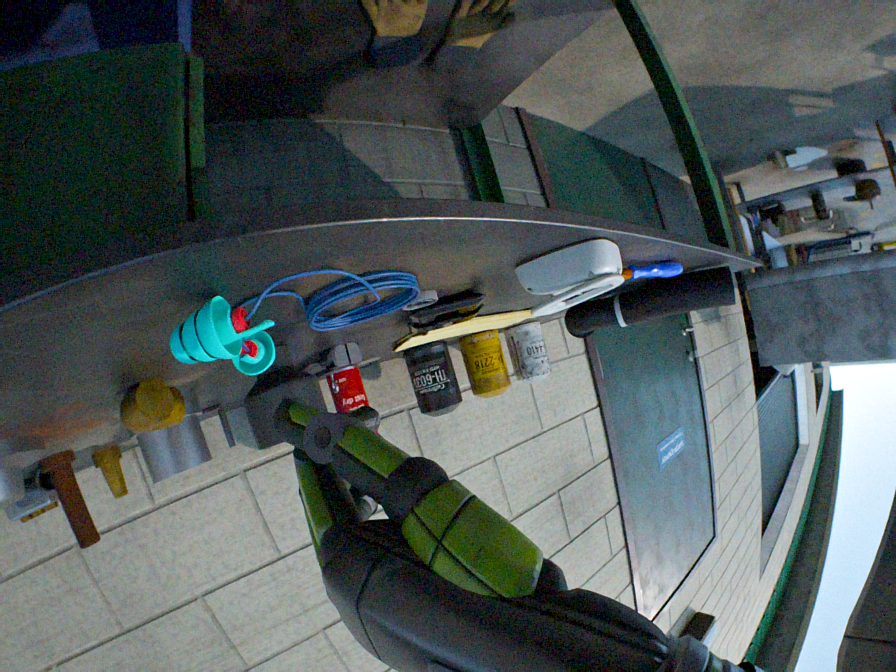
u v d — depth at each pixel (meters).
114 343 0.107
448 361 0.724
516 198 1.039
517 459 1.061
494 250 0.215
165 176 0.087
